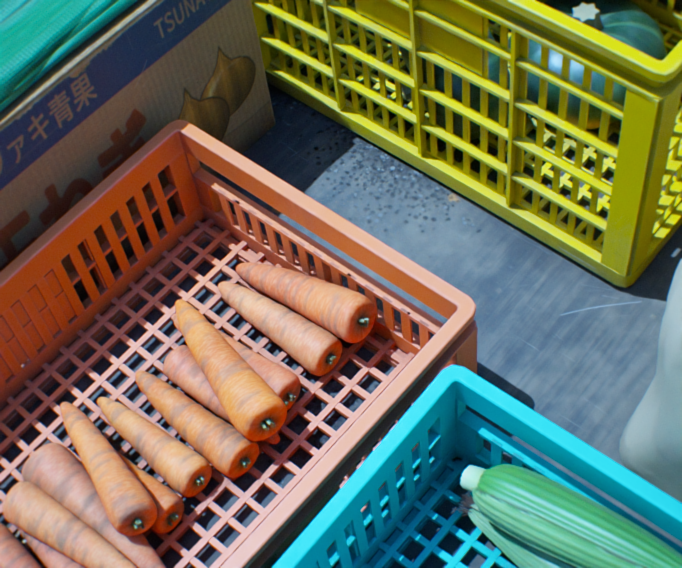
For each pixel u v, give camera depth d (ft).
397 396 2.921
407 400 3.014
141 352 3.597
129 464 3.277
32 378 3.598
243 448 3.225
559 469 2.999
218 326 3.623
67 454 3.257
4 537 3.136
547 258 3.713
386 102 3.815
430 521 3.238
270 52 4.283
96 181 3.523
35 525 3.087
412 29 3.386
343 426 3.379
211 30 3.574
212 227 3.881
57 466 3.208
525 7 2.961
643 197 3.208
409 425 2.869
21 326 3.421
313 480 2.809
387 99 3.822
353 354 3.519
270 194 3.390
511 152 3.492
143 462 3.373
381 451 2.836
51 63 3.141
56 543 3.073
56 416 3.551
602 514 2.795
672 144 3.160
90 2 3.209
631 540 2.730
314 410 3.479
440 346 2.991
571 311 3.589
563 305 3.605
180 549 3.206
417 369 2.959
